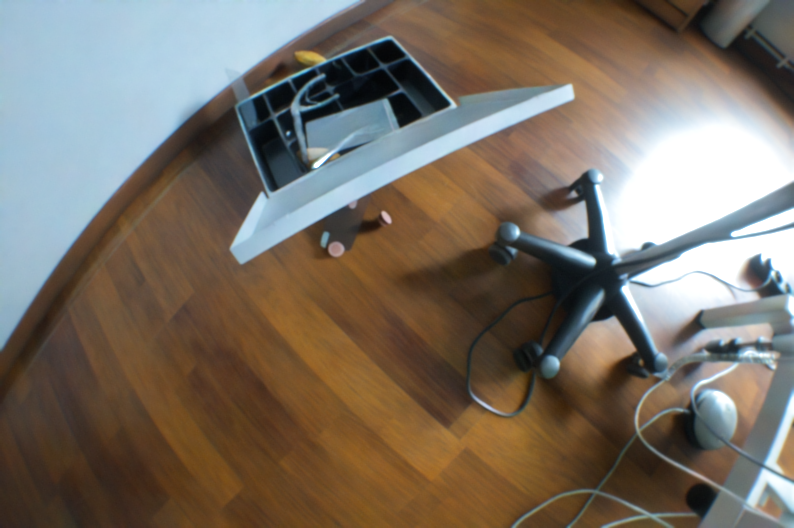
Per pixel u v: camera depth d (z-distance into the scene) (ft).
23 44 0.833
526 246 1.676
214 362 1.787
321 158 1.876
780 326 1.187
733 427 1.416
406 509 1.549
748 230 2.057
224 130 2.299
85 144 1.510
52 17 0.876
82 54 1.142
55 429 1.558
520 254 1.991
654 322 1.850
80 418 1.608
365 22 2.671
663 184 2.163
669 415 1.659
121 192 1.971
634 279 1.918
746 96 2.604
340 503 1.556
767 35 2.539
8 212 1.228
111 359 1.759
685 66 2.659
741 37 2.858
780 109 2.605
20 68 0.889
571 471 1.593
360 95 2.322
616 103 2.400
